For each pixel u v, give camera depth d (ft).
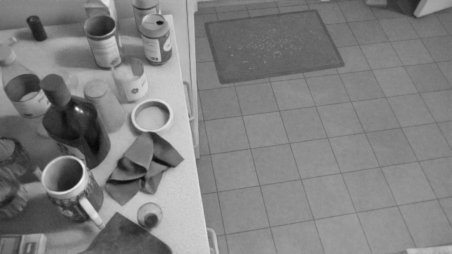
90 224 2.344
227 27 7.553
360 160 6.065
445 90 6.914
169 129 2.735
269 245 5.285
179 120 2.780
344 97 6.739
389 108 6.645
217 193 5.671
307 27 7.639
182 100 2.878
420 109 6.659
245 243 5.288
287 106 6.585
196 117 4.927
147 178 2.441
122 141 2.667
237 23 7.626
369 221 5.527
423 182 5.898
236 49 7.240
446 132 6.418
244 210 5.544
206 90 6.707
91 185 2.115
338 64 7.139
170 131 2.726
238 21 7.658
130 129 2.723
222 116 6.421
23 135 2.664
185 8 3.440
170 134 2.713
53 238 2.290
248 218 5.482
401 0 8.235
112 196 2.431
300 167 5.957
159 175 2.527
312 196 5.702
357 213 5.585
